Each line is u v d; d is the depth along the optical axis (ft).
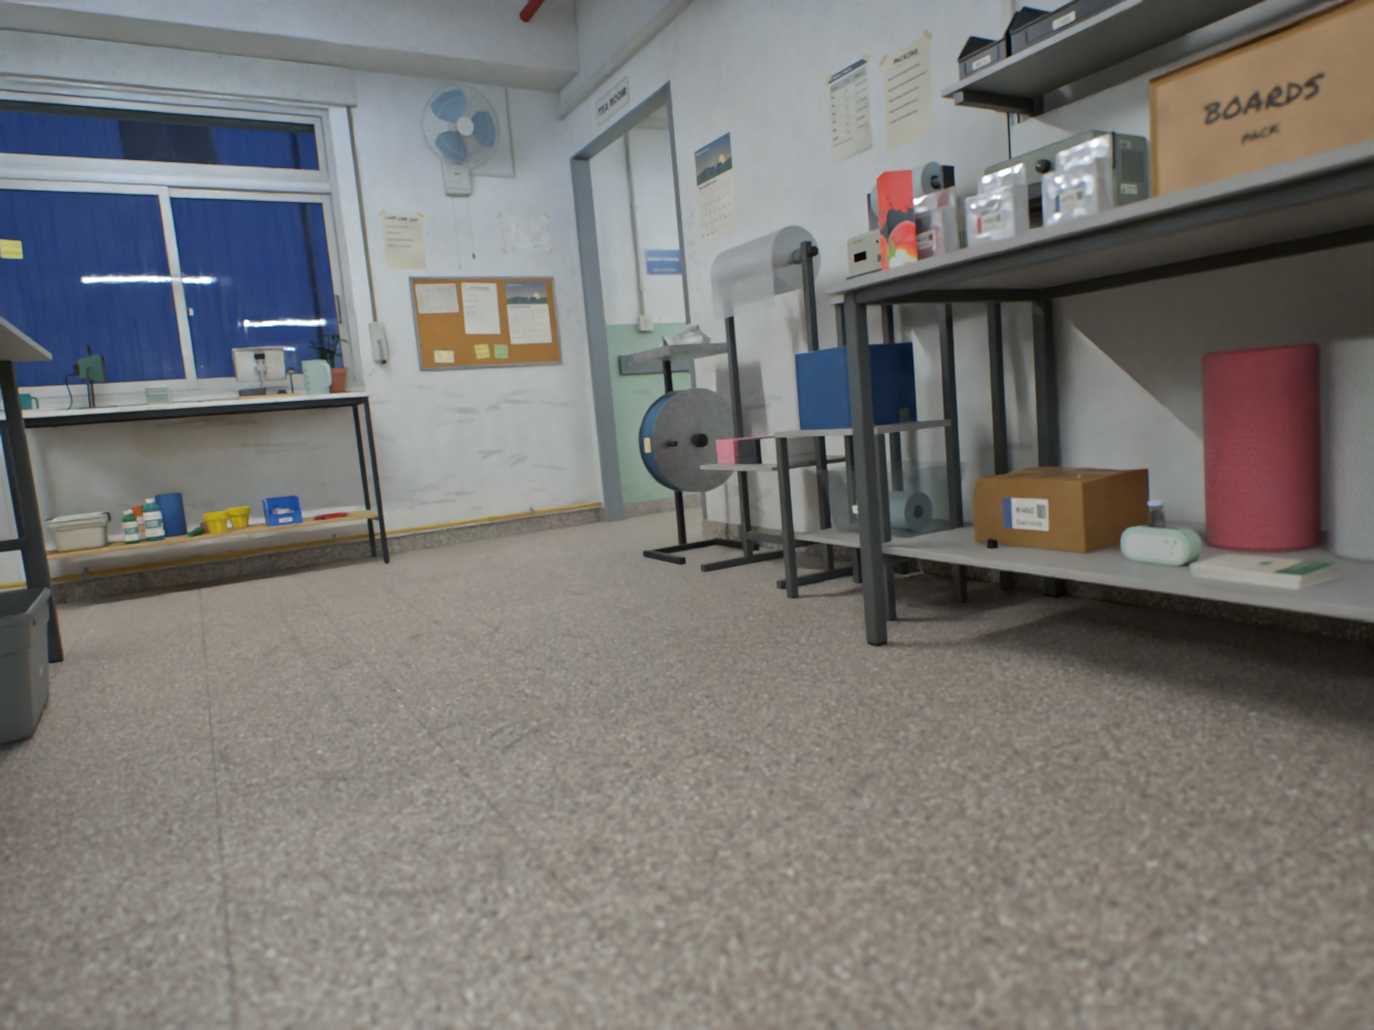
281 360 14.192
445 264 15.926
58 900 4.162
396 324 15.554
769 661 7.022
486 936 3.556
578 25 15.744
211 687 7.722
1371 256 5.909
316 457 15.013
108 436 13.510
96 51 13.055
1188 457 7.172
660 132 17.949
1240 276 6.643
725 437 12.444
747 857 3.998
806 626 8.014
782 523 9.161
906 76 9.239
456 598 10.858
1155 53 6.972
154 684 7.997
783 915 3.520
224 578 14.361
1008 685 5.972
